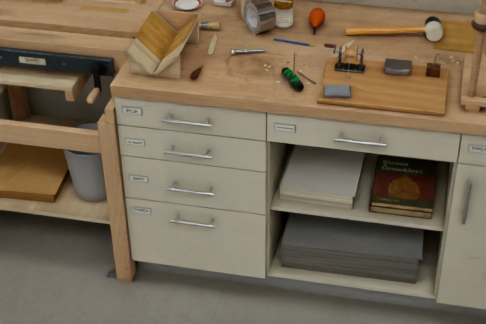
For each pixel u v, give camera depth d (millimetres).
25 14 3554
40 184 3708
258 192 3293
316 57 3268
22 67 3512
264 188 3277
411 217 3299
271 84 3127
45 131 3328
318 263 3511
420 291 3443
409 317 3501
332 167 3439
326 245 3470
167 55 3199
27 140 3371
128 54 3330
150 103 3166
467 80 3049
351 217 3314
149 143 3268
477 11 2809
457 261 3284
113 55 3346
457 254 3266
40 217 3998
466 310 3496
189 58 3272
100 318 3515
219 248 3489
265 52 3300
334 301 3573
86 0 3644
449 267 3308
